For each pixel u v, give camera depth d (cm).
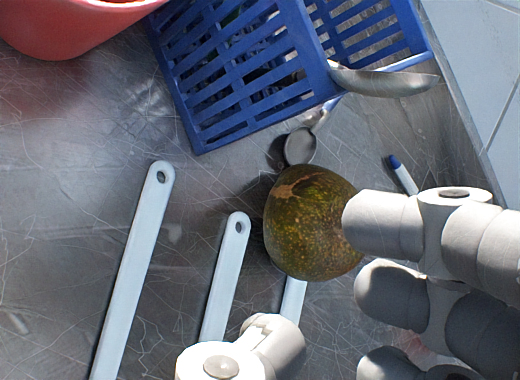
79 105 29.2
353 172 43.8
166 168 31.5
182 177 32.9
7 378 24.0
